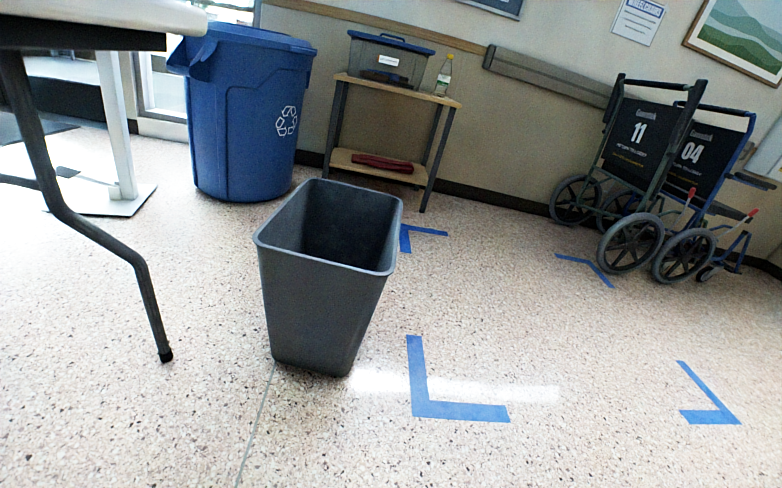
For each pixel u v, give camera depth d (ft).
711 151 4.730
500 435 2.251
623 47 5.252
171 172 4.825
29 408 1.614
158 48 1.326
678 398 2.917
